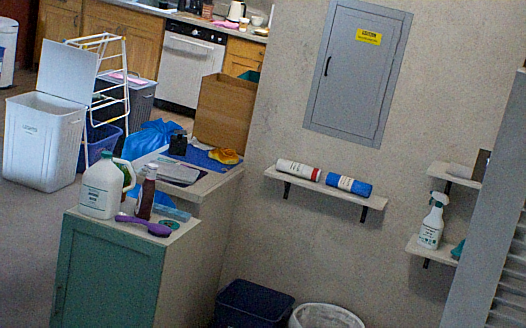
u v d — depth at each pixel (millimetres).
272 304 4111
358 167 3854
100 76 6481
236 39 7513
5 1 7823
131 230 3370
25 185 5668
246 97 4120
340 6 3686
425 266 3862
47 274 4592
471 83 3591
